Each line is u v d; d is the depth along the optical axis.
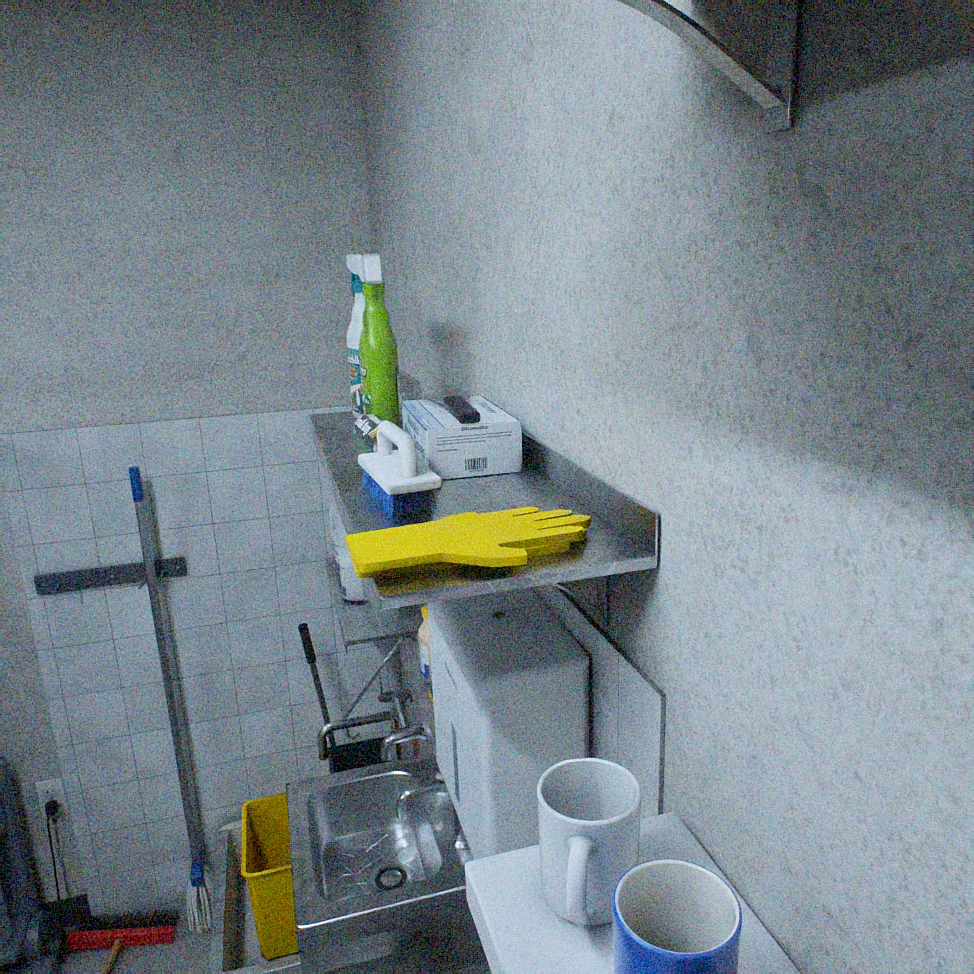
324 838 1.649
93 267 2.011
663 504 0.697
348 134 2.106
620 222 0.718
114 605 2.223
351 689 2.493
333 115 2.084
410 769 1.690
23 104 1.887
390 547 0.710
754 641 0.582
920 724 0.435
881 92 0.414
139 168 1.987
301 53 2.028
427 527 0.759
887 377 0.431
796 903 0.567
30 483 2.086
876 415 0.442
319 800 1.639
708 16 0.554
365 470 0.924
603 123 0.730
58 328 2.022
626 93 0.681
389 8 1.608
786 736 0.557
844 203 0.448
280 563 2.330
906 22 0.394
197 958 2.292
